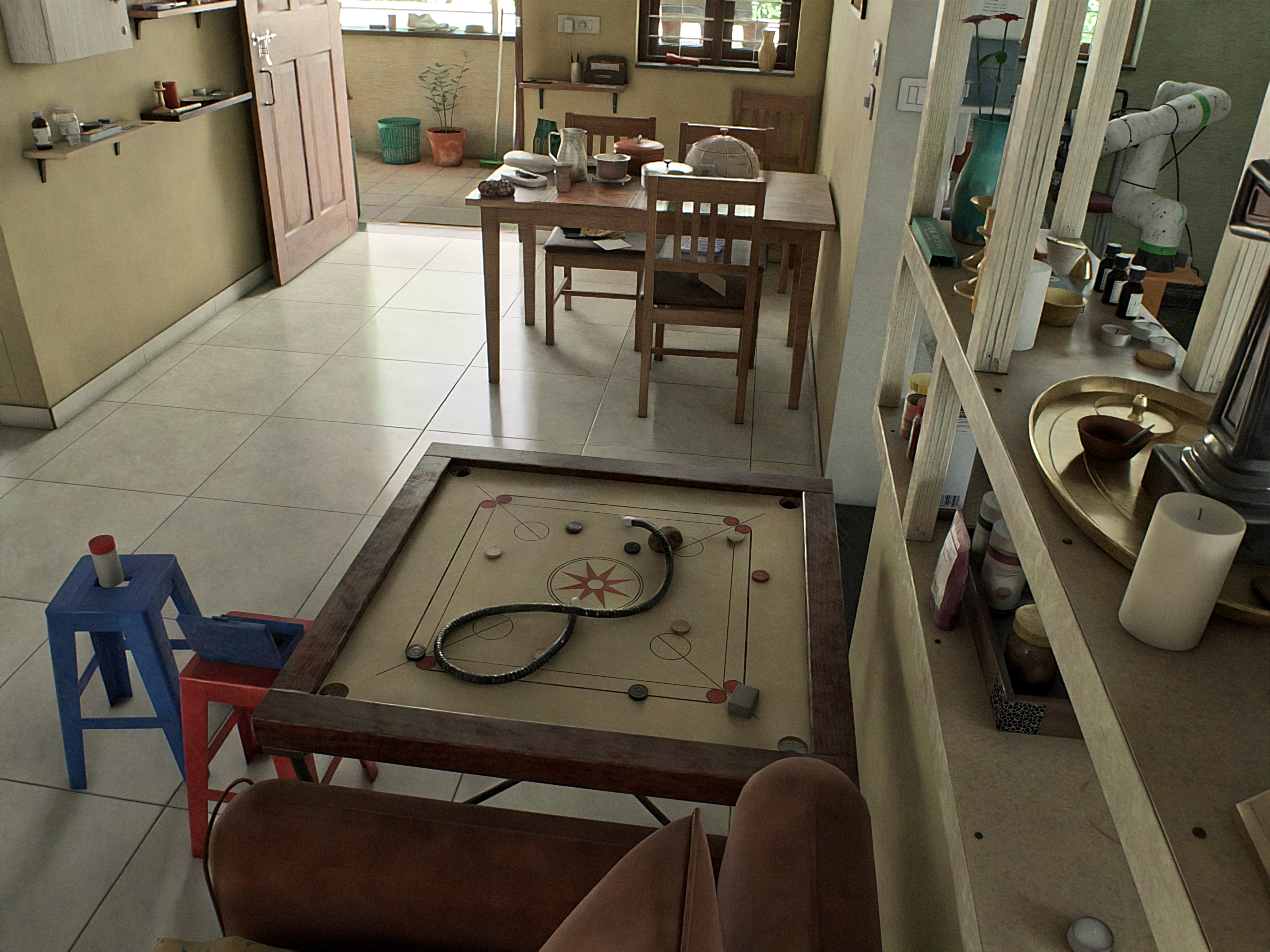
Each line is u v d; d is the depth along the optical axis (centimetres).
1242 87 481.6
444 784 214.8
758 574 177.2
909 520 146.4
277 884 127.8
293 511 309.0
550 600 169.4
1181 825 56.4
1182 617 69.1
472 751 136.9
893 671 168.0
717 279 369.6
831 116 436.1
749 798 116.3
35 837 196.0
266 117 454.9
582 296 446.0
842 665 154.7
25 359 337.4
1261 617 72.2
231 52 442.7
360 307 468.4
